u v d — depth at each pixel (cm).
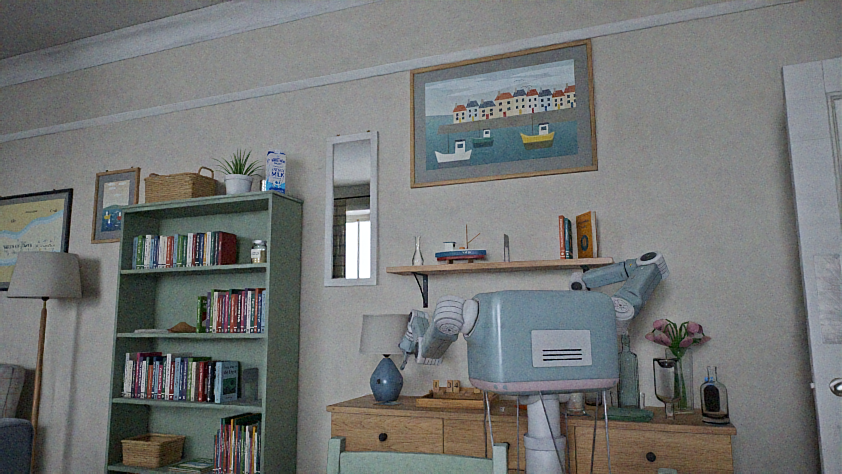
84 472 344.3
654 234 245.2
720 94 243.0
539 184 266.2
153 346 332.5
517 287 263.7
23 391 372.2
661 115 250.5
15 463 179.1
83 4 337.4
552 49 270.7
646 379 239.0
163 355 328.9
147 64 370.1
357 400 258.1
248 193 289.3
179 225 337.3
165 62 364.5
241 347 310.1
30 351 374.7
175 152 351.3
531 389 162.6
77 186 379.0
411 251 285.4
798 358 220.5
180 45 360.5
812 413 216.6
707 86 245.2
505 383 161.1
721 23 246.5
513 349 162.7
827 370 179.4
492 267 248.7
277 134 324.9
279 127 325.0
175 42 361.4
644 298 193.0
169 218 340.1
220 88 344.9
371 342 253.0
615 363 171.5
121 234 319.2
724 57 244.3
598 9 266.9
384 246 291.2
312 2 324.5
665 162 247.4
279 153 303.9
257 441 273.8
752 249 231.0
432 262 280.5
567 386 165.6
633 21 257.9
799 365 220.1
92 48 383.2
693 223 240.2
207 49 352.8
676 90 249.6
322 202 308.1
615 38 262.3
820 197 186.1
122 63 378.7
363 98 307.2
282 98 327.0
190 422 315.8
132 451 301.2
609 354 171.0
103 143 375.3
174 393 298.1
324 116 314.9
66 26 362.3
